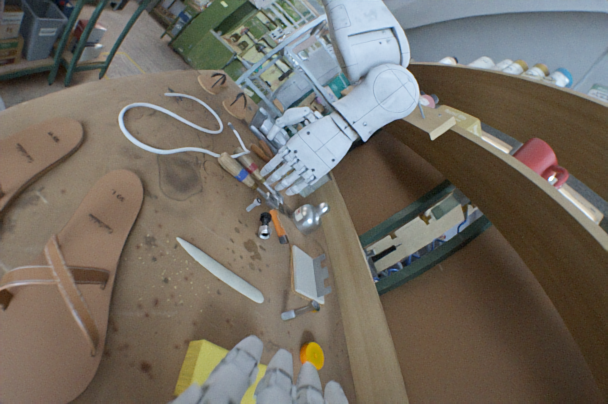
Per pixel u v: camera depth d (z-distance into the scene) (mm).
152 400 79
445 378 230
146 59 1660
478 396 156
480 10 859
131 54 1421
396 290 457
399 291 450
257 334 223
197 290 196
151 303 141
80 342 61
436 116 316
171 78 377
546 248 137
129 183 177
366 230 662
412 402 234
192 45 2408
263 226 360
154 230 189
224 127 489
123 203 160
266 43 2837
